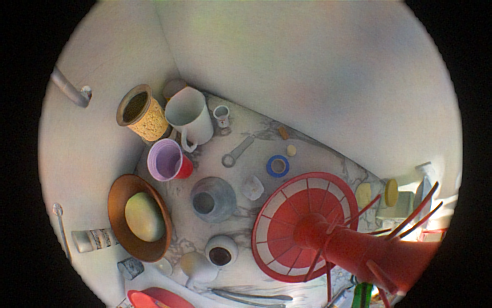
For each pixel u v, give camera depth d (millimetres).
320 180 381
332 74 200
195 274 235
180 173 289
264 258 307
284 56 217
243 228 336
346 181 389
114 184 249
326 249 193
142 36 172
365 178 396
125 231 244
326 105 279
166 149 301
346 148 380
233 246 287
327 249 190
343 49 143
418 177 219
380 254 76
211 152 391
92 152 171
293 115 376
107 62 126
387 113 183
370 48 108
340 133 336
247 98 397
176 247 300
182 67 358
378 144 273
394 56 84
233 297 251
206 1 135
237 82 347
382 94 160
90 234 109
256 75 296
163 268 242
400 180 318
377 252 84
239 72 308
